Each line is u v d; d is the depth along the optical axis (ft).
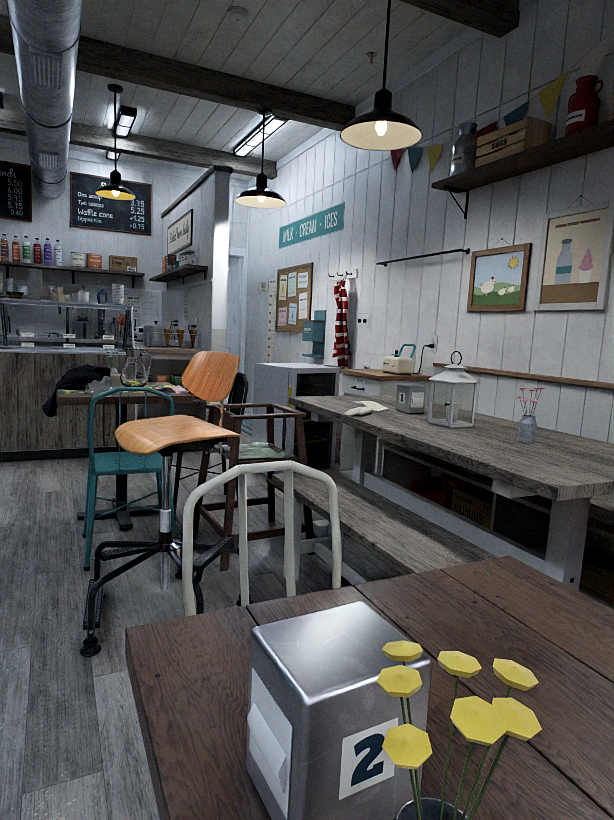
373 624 1.490
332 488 3.977
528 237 9.418
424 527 6.180
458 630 2.287
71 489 11.580
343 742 1.242
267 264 20.830
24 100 11.249
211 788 1.449
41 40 8.319
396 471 11.451
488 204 10.263
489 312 10.293
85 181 19.867
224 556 8.078
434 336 11.763
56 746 4.629
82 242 20.163
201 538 9.272
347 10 10.209
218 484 3.536
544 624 2.368
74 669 5.654
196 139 17.754
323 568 8.334
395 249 13.064
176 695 1.805
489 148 9.312
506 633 2.281
